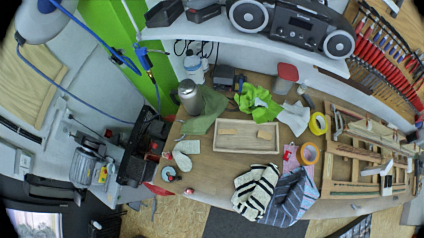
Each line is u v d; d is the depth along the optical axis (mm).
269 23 291
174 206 1316
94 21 381
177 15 418
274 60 680
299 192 473
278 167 583
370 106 619
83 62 618
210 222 1235
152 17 403
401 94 311
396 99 392
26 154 234
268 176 533
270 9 256
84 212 720
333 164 566
